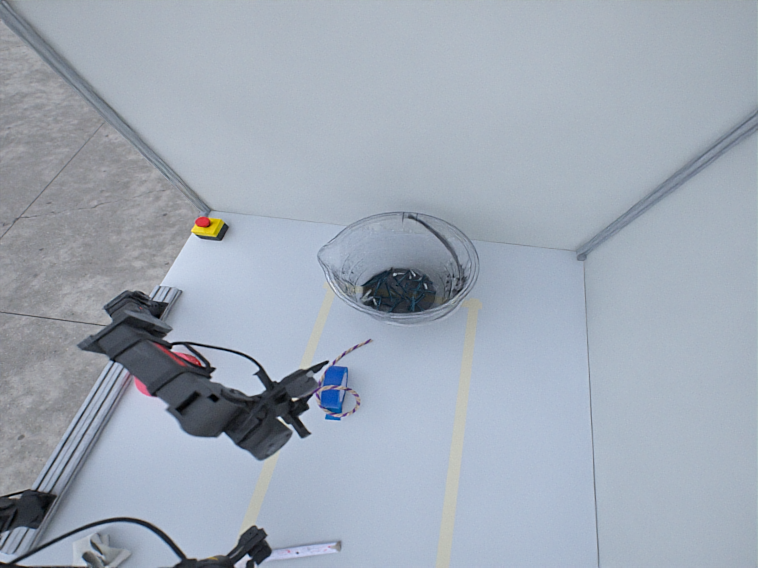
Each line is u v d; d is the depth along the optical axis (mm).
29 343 1827
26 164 2479
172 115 712
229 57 560
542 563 672
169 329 619
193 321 932
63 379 1731
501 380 841
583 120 575
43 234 2173
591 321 886
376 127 660
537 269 988
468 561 676
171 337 911
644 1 404
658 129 570
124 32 545
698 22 416
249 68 574
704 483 490
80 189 2352
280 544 695
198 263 1020
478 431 787
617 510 651
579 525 700
